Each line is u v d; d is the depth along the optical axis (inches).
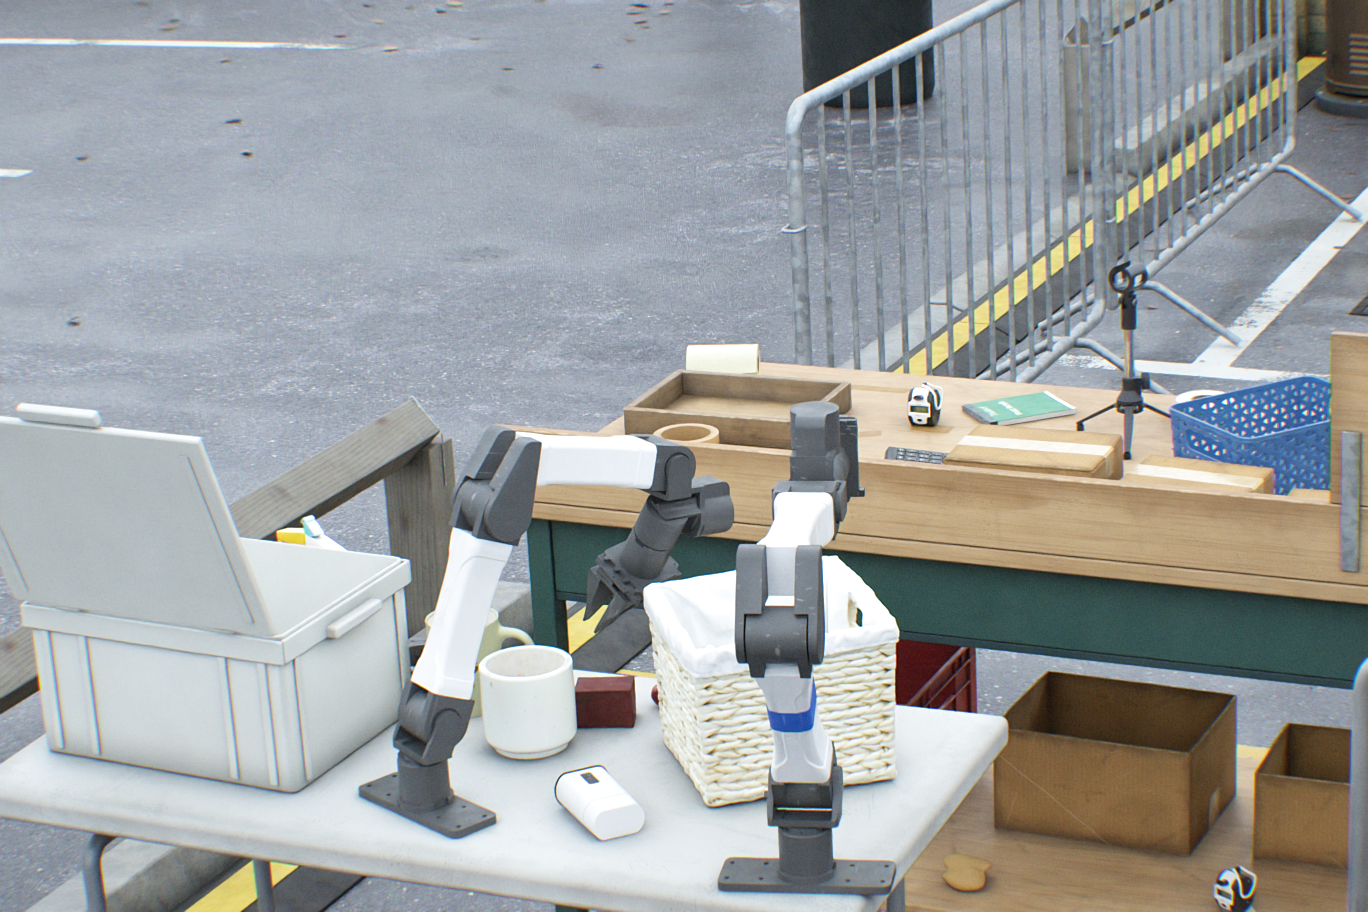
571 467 147.29
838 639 144.49
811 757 134.54
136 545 146.48
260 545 161.28
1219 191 373.70
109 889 199.43
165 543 145.45
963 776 148.77
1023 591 168.43
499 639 158.40
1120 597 166.04
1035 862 182.07
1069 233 363.70
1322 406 178.16
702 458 172.91
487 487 145.36
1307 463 170.62
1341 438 156.44
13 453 145.74
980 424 175.13
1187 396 186.04
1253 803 188.02
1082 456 168.67
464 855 142.65
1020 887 179.00
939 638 171.54
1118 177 391.79
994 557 167.01
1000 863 182.23
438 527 246.86
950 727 153.99
